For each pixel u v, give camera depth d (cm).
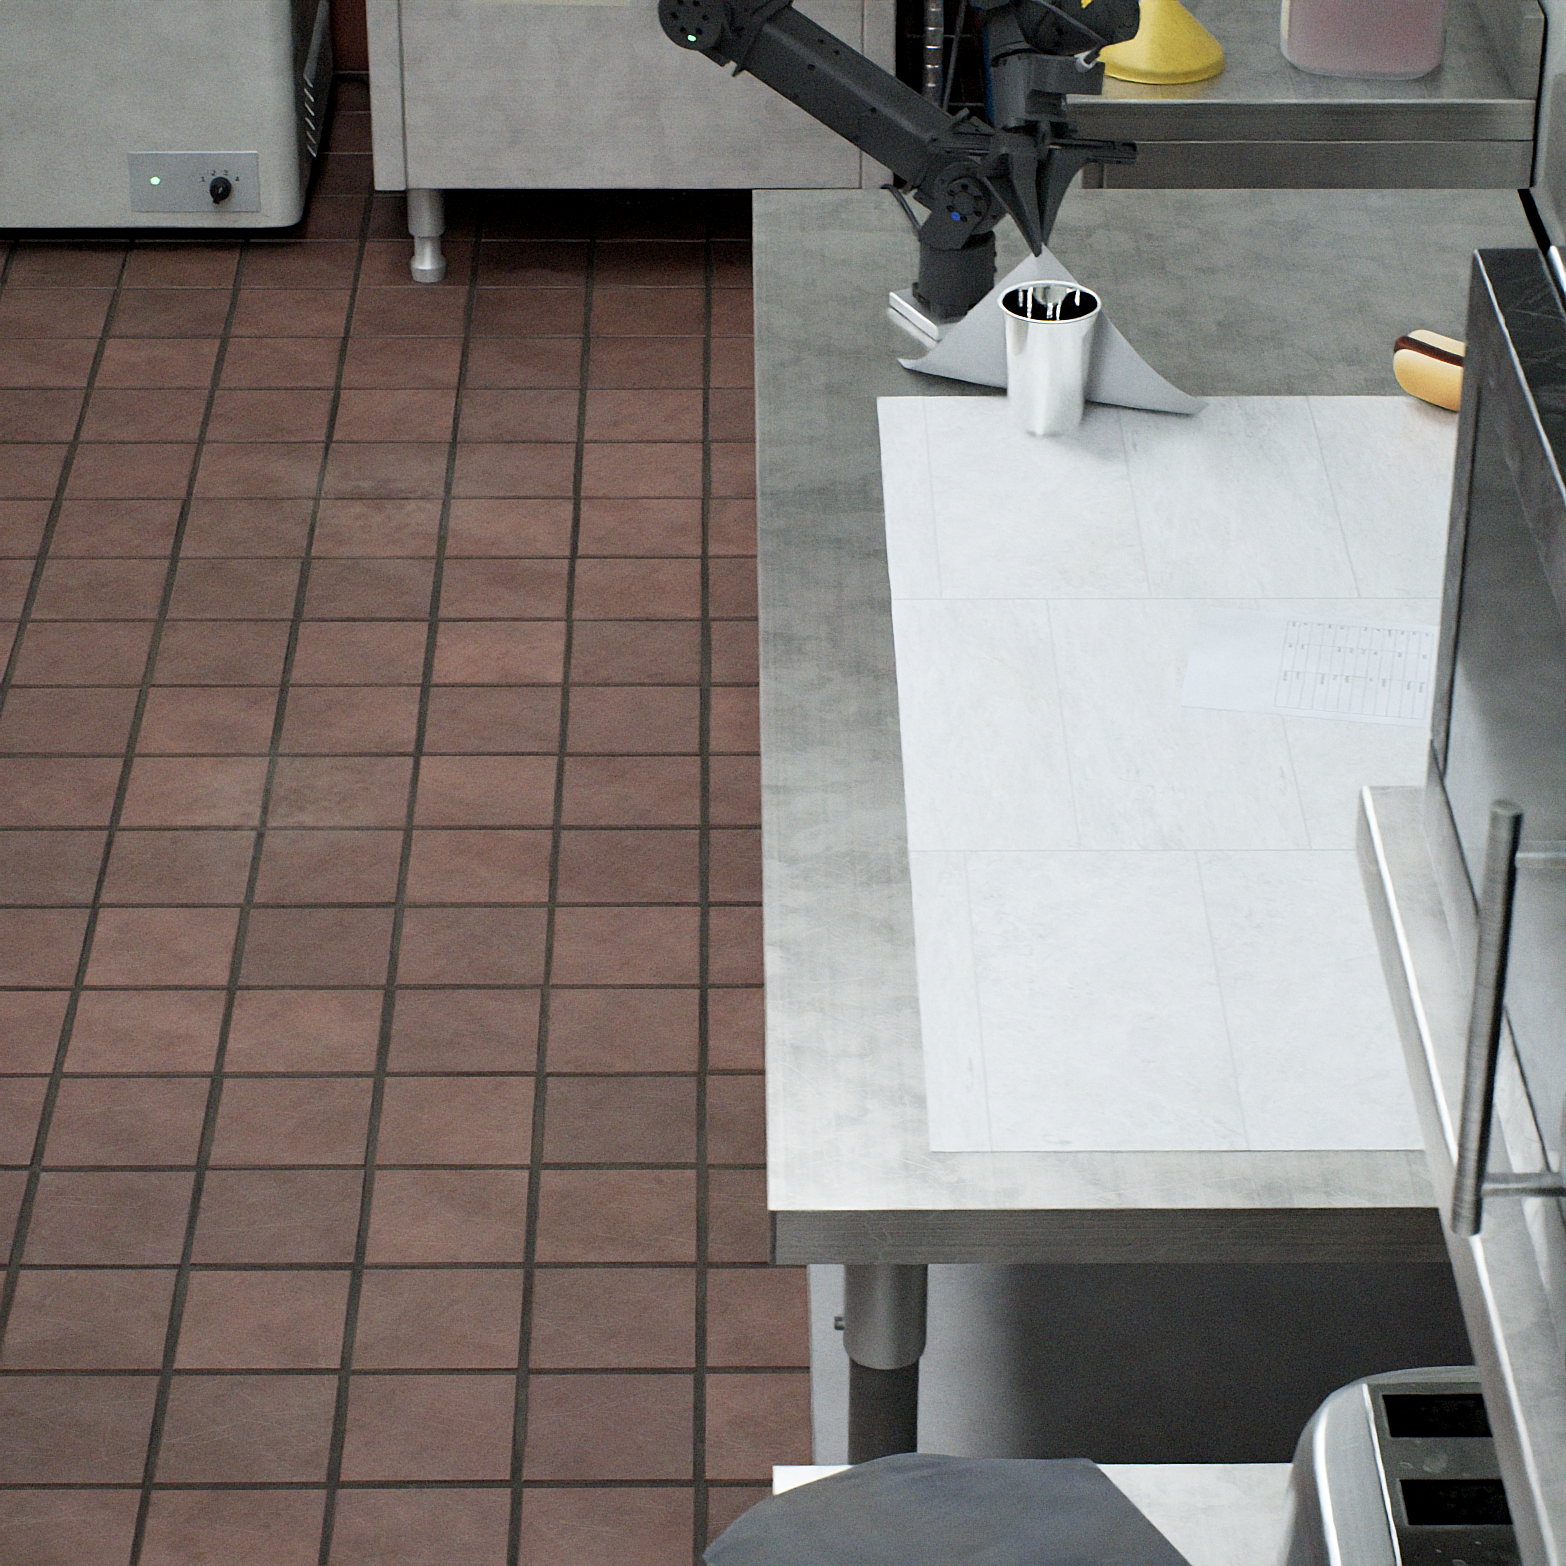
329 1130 416.4
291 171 585.1
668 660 495.2
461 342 567.5
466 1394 382.4
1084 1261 258.0
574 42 561.8
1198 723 304.6
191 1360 386.3
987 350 347.7
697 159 570.0
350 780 472.2
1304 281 368.8
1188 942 280.5
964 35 618.3
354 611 504.9
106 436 543.5
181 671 492.6
